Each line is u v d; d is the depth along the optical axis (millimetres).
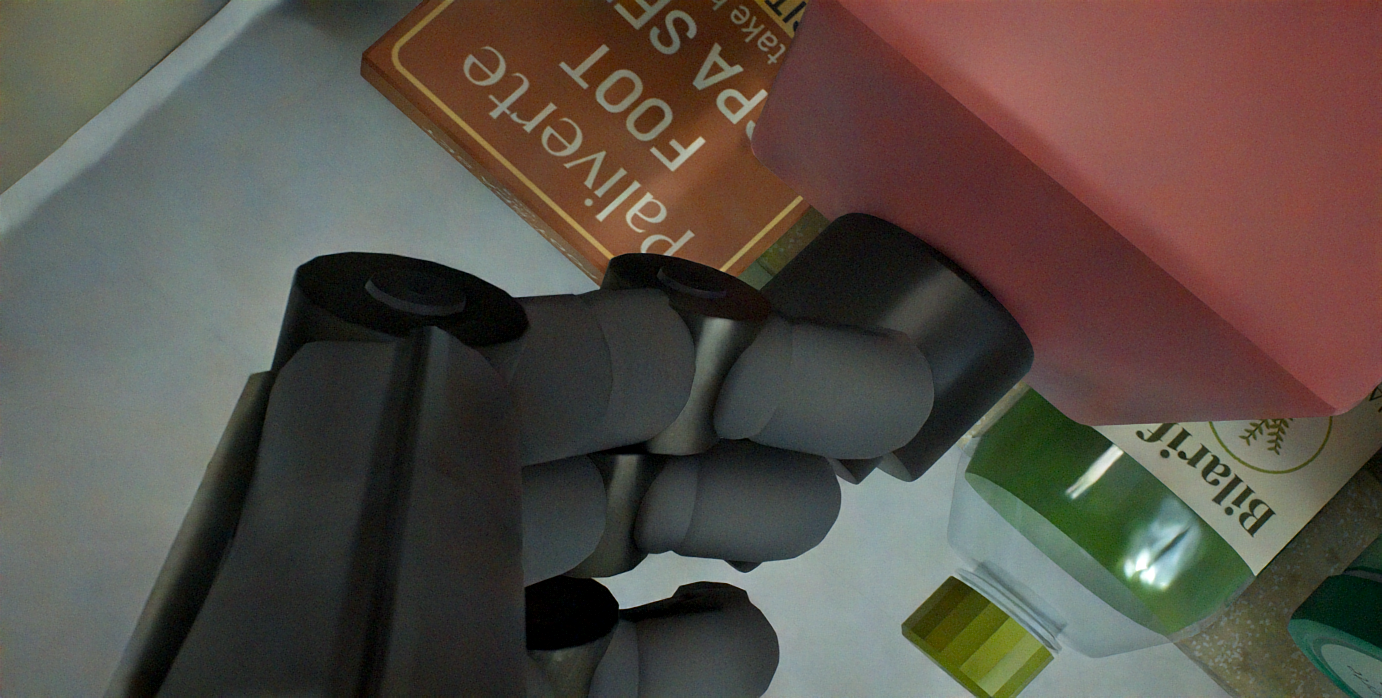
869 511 437
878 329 89
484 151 283
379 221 394
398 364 60
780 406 85
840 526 435
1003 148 135
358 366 60
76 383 378
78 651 384
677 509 94
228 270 385
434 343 61
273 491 51
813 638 437
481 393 60
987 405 161
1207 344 138
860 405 86
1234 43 135
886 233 157
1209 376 142
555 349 71
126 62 261
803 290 158
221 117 381
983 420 424
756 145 201
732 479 95
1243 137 134
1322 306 132
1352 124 135
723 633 98
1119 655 464
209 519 52
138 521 385
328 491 50
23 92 243
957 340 153
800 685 437
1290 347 132
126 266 378
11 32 215
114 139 375
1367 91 135
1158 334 142
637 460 91
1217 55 135
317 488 50
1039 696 458
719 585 107
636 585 421
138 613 387
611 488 92
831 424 86
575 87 286
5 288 372
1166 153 133
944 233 154
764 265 412
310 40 385
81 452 380
